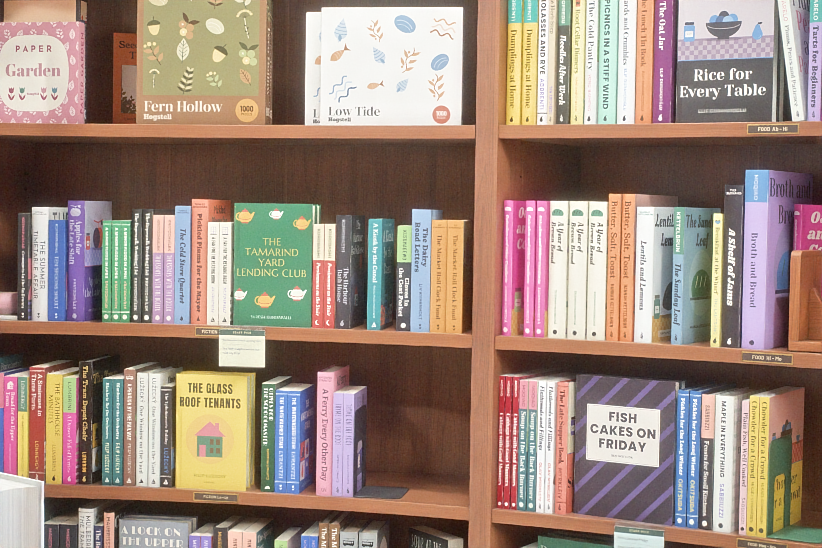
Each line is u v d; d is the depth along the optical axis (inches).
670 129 105.28
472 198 124.97
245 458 117.40
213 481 117.88
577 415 110.34
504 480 111.84
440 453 126.20
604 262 108.45
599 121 108.37
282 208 116.10
